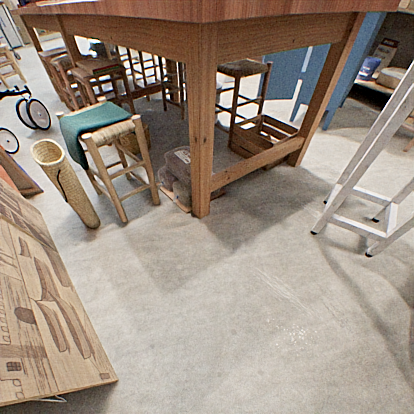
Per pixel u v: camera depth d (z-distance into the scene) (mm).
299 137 1157
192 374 716
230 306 840
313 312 812
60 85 1705
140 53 1680
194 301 857
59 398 690
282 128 1317
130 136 1342
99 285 914
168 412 660
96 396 690
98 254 1005
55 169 745
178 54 601
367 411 634
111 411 666
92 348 701
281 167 1324
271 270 920
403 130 1588
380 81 1700
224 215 1109
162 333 794
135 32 692
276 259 949
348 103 1877
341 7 541
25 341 465
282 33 619
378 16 975
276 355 736
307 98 1477
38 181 1362
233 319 811
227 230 1052
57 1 1026
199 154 777
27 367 422
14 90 1457
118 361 747
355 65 1192
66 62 1456
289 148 1138
